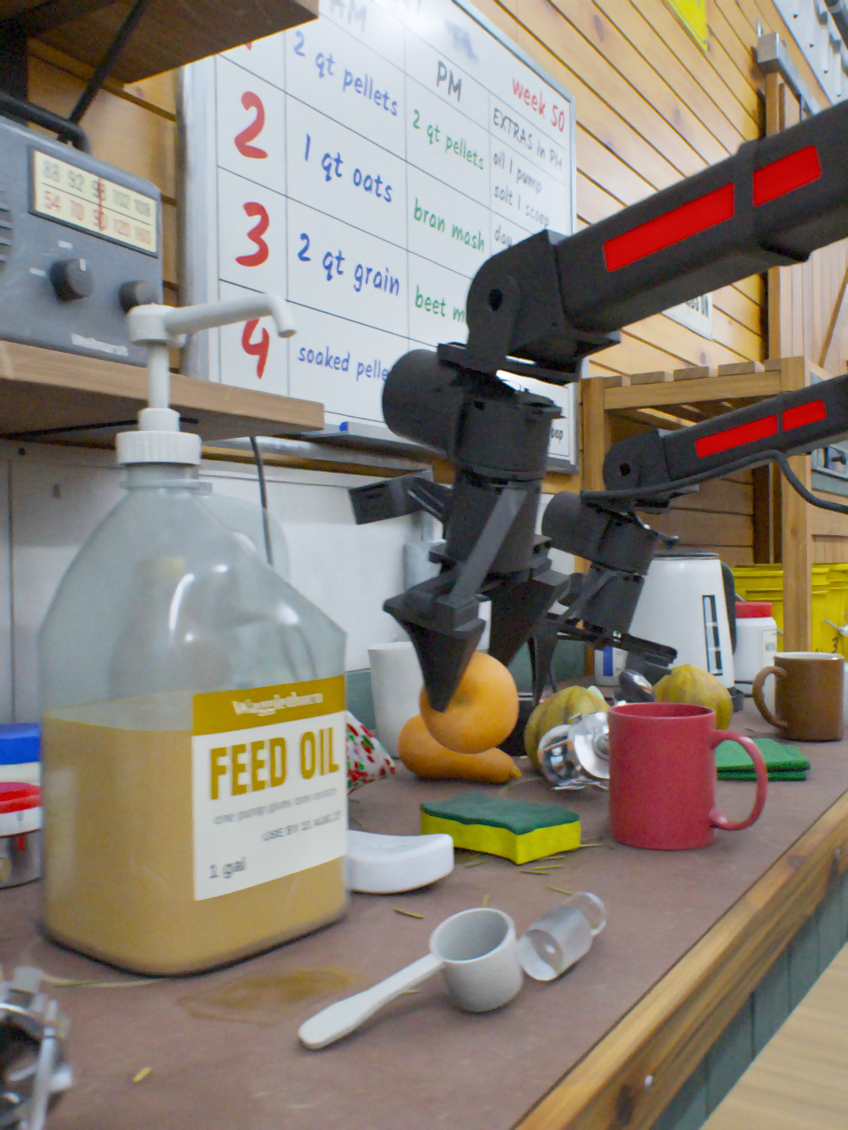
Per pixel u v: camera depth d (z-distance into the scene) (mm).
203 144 1082
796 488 891
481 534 637
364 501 702
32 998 351
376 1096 422
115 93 1013
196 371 1056
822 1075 451
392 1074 440
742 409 946
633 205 561
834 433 895
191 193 1051
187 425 824
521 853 733
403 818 873
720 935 596
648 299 575
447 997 517
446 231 1504
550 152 1800
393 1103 417
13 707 903
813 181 492
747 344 2896
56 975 550
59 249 735
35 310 716
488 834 759
